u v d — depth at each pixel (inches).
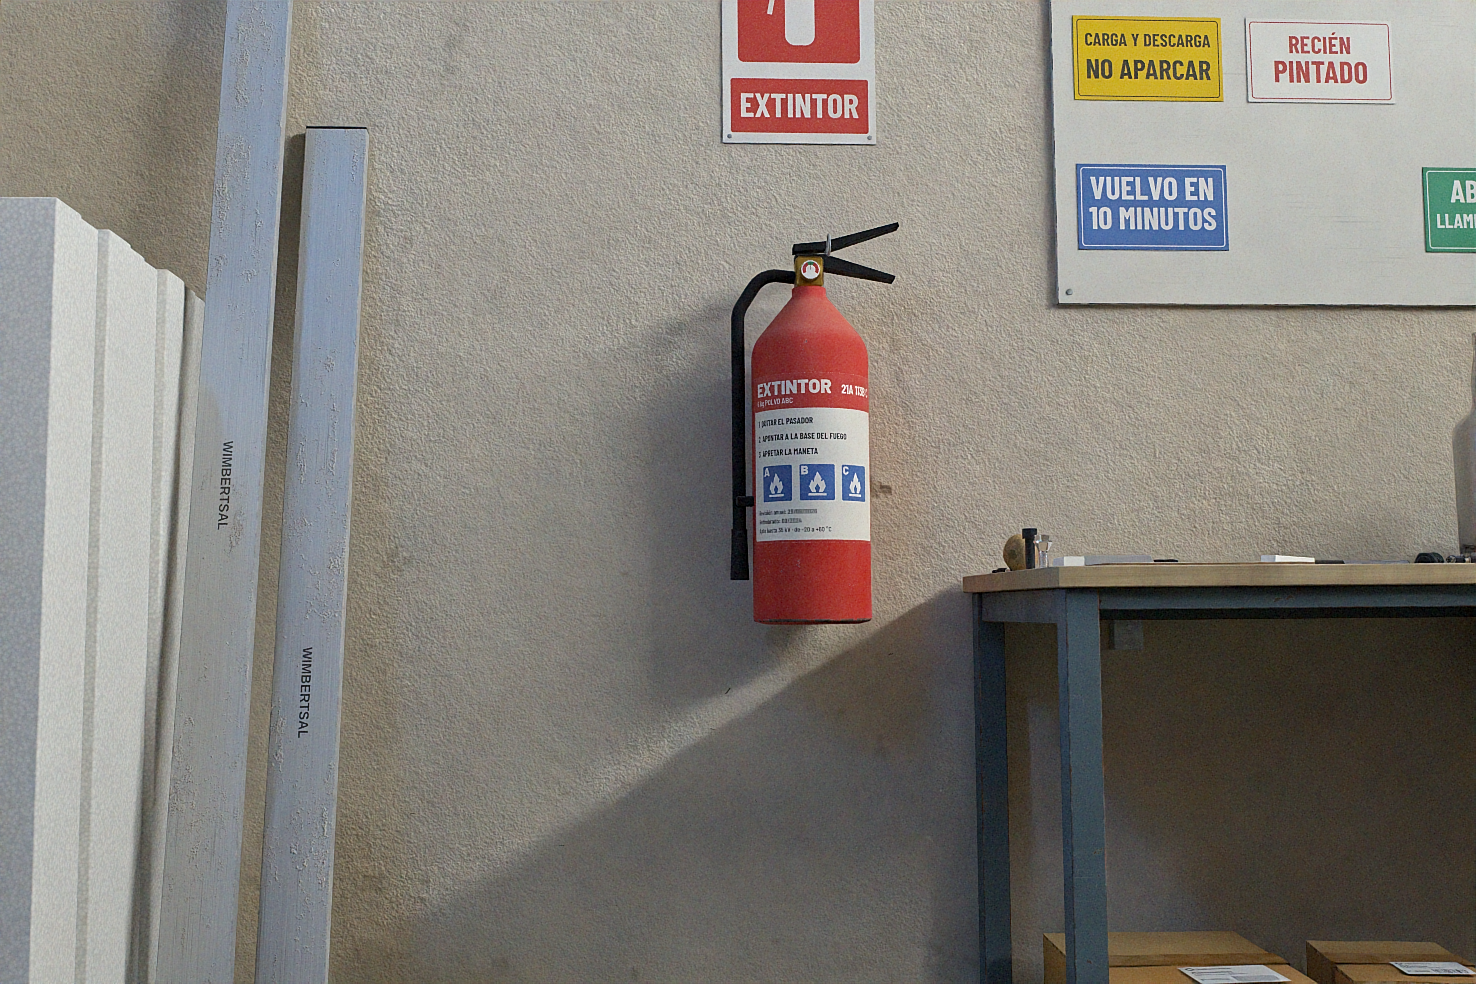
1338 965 63.71
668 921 73.11
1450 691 76.52
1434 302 77.74
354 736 72.89
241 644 65.36
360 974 71.99
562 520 74.39
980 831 72.67
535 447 74.60
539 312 75.17
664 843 73.40
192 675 64.92
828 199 76.58
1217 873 75.00
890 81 77.30
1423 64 78.78
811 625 74.74
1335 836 75.53
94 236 59.55
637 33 76.67
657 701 73.95
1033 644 75.36
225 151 70.78
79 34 74.85
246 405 67.92
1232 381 77.14
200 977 62.03
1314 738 75.88
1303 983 60.71
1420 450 77.47
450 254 75.12
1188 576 57.21
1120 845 74.81
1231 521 76.53
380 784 72.78
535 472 74.50
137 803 64.19
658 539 74.61
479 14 76.23
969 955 73.89
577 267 75.48
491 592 73.87
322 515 69.69
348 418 70.92
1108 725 75.27
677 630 74.30
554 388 74.90
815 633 74.72
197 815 63.55
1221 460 76.76
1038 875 74.43
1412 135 78.42
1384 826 75.73
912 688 74.80
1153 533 76.22
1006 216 77.10
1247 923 74.89
